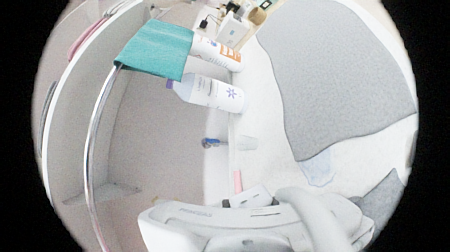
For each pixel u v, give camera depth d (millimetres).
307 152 181
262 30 364
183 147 383
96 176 144
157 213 71
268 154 274
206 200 352
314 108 185
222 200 138
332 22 125
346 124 121
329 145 144
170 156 349
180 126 402
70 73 53
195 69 521
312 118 186
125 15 134
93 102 143
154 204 260
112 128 261
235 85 491
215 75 573
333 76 148
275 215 71
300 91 218
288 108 241
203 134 439
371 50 60
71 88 64
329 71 156
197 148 408
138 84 358
